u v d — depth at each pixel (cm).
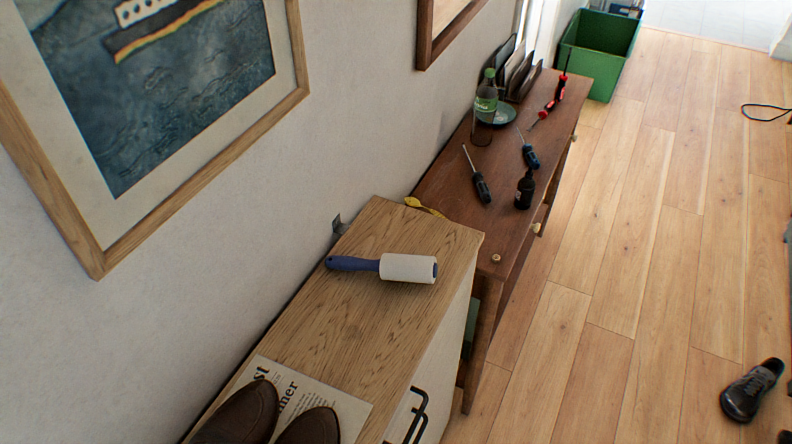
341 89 94.8
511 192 147.0
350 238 110.0
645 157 289.4
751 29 402.1
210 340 82.4
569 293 223.8
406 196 148.9
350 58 94.1
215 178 71.0
